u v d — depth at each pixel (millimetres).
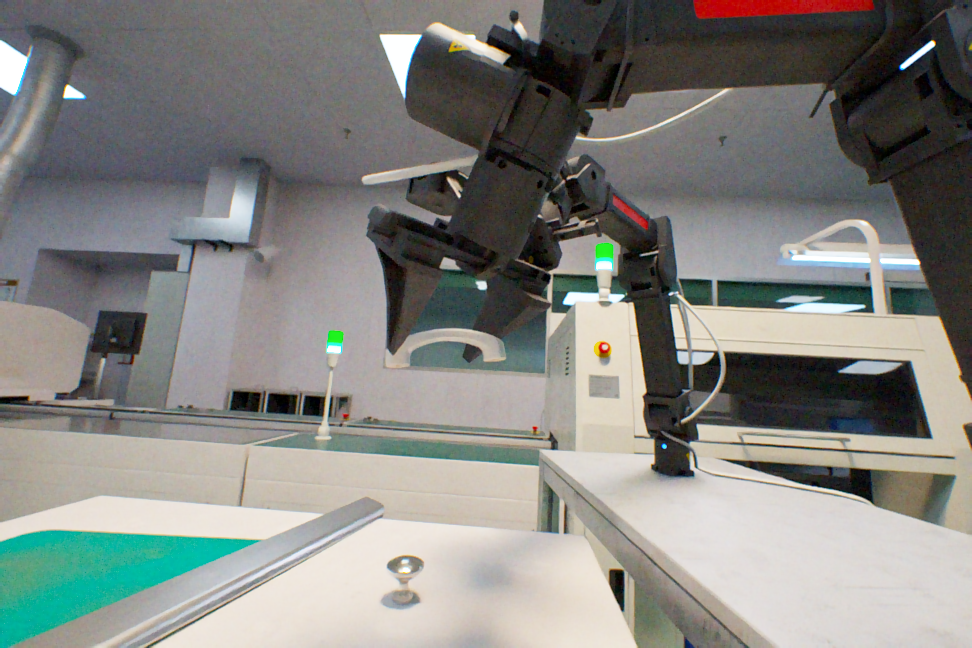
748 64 281
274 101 3033
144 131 3531
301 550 385
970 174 249
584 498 587
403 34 2369
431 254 241
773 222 4001
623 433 1235
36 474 1459
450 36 251
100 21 2406
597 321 1359
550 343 2404
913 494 1292
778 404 2109
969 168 249
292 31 2397
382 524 490
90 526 434
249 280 3932
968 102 251
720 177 3723
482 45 255
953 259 265
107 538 401
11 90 3086
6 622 267
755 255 3956
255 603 310
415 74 252
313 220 4285
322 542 410
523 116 247
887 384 1571
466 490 1366
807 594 299
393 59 2563
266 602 312
